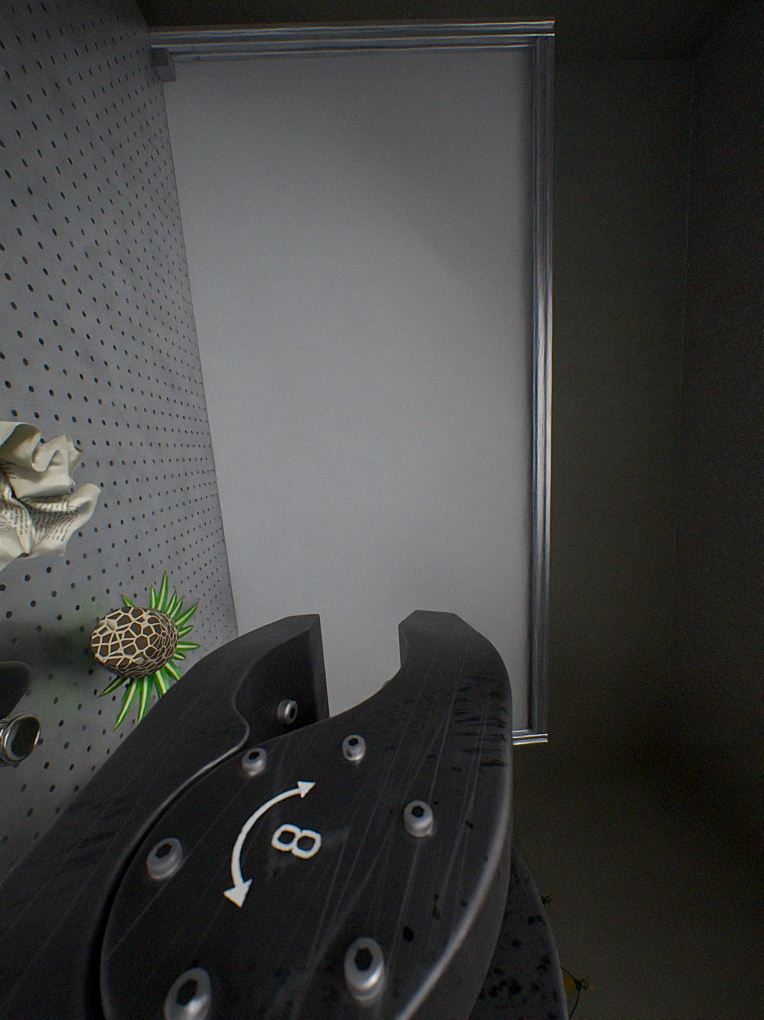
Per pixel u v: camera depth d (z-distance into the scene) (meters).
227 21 1.074
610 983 0.968
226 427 0.810
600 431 1.423
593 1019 0.909
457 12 1.090
